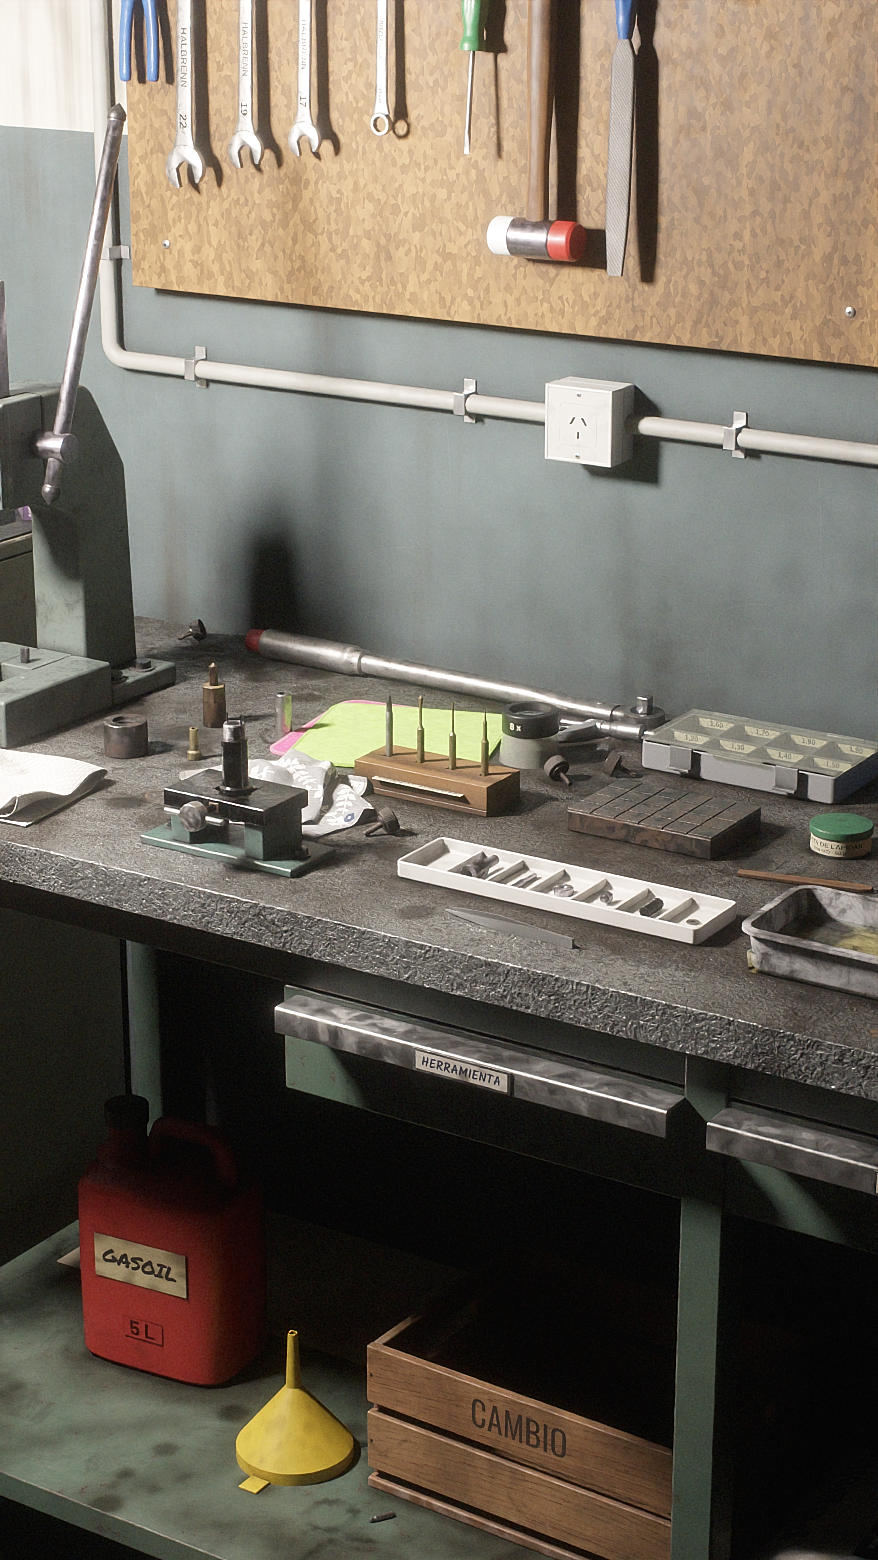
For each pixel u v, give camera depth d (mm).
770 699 2896
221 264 3075
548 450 2902
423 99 2880
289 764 2697
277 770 2672
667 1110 2252
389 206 2938
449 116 2869
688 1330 2338
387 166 2926
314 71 2942
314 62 2939
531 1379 3013
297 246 3014
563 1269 2959
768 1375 2736
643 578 2938
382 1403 2798
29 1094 3372
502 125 2839
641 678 2973
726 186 2723
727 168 2718
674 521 2900
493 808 2654
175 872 2508
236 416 3169
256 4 2959
